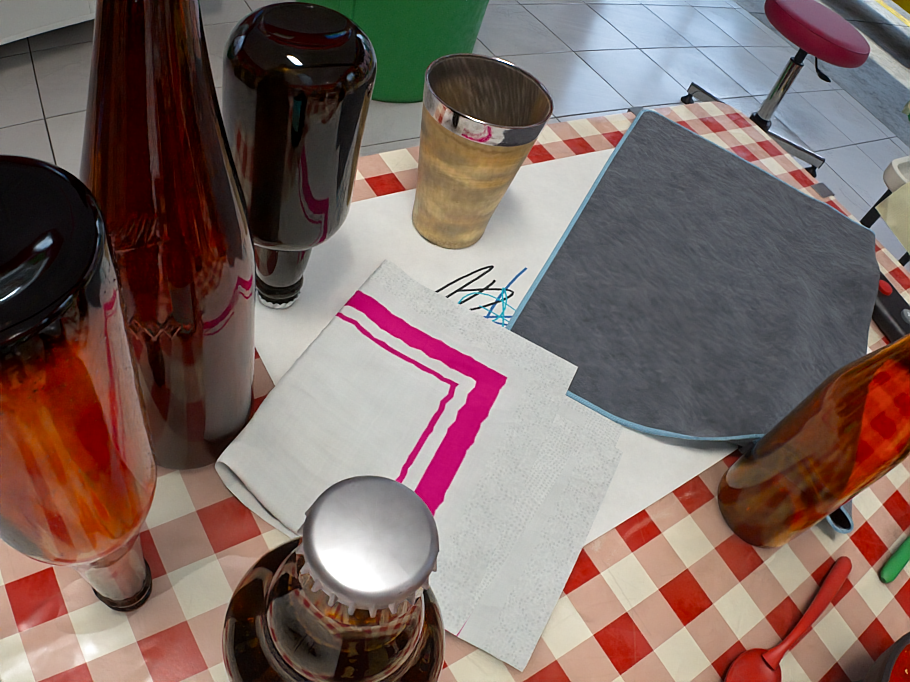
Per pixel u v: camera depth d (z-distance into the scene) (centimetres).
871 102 291.2
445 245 48.2
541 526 37.1
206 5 199.1
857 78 306.2
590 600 35.4
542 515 37.5
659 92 231.8
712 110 73.0
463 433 39.3
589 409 42.9
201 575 31.3
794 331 51.1
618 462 40.9
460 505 36.5
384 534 14.7
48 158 144.5
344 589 13.9
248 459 33.0
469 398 40.8
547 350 44.9
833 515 42.1
